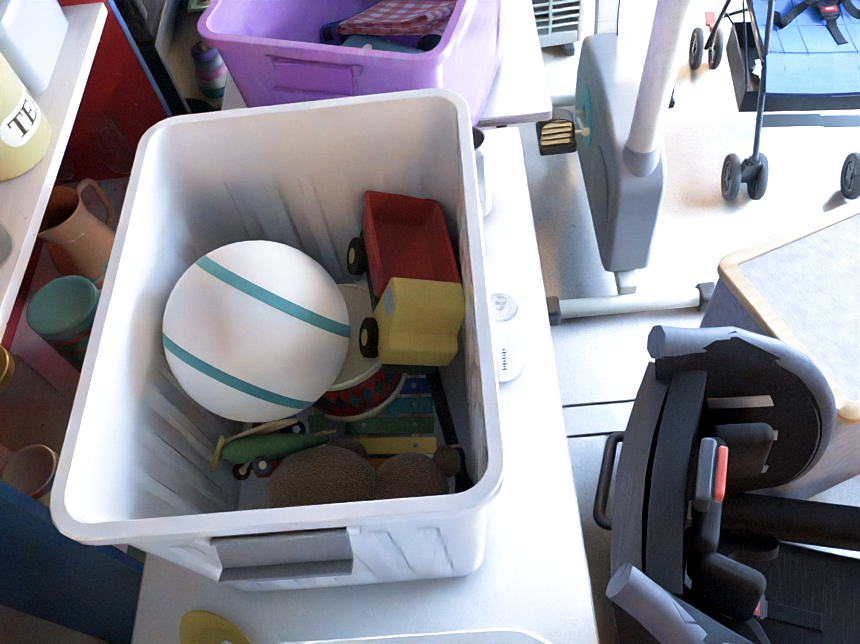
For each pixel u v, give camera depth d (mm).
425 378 1072
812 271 1346
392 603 938
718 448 1041
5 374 960
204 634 934
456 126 902
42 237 1133
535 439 1041
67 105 983
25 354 1209
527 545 962
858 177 2042
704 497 940
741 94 2160
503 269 1208
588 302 1963
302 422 1086
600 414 1850
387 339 898
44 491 940
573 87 2515
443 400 1037
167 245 910
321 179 996
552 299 1973
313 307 810
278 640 927
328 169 982
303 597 953
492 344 695
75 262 1189
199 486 911
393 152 963
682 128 2361
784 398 1119
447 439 1014
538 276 1194
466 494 617
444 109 905
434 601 934
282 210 1035
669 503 974
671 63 1403
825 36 1984
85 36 1061
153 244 874
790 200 2162
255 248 827
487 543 968
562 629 902
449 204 1039
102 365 735
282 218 1048
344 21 1364
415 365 941
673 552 938
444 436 1019
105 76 1216
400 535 727
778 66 1941
